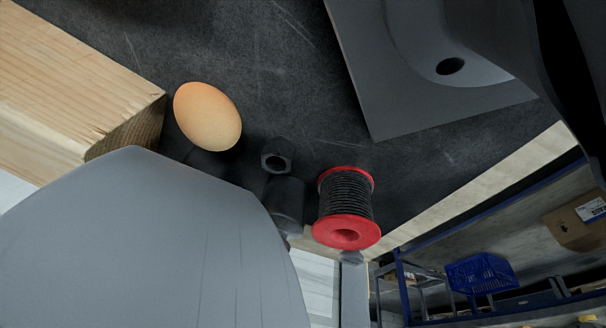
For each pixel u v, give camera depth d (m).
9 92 0.096
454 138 0.154
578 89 0.051
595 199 0.896
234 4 0.116
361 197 0.175
